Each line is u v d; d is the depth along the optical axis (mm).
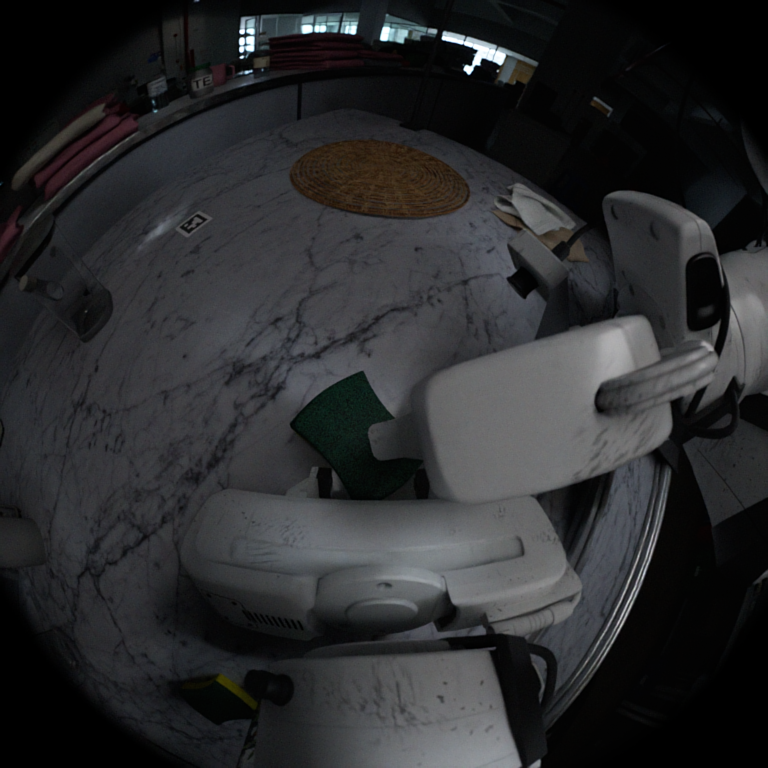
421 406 68
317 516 129
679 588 897
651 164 6953
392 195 410
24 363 174
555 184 1953
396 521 130
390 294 341
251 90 387
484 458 58
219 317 290
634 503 302
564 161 3346
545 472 52
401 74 748
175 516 205
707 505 77
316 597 85
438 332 334
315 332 305
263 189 388
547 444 52
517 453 55
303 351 295
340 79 583
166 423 236
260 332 293
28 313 196
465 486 60
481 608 84
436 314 343
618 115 4095
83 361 224
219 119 404
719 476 68
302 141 483
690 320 53
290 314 307
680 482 1251
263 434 257
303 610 77
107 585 136
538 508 135
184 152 401
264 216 361
